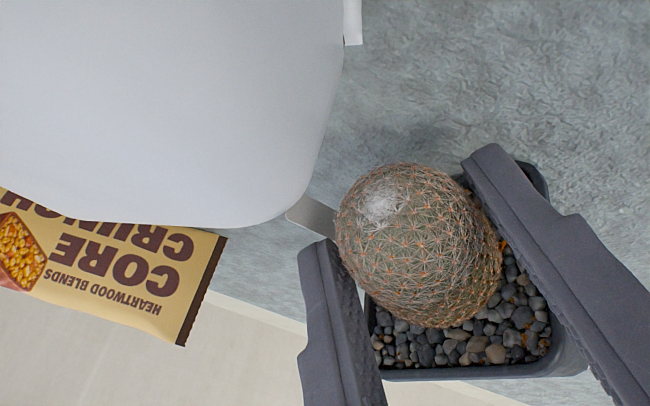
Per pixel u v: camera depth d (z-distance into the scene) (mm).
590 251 90
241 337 459
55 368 385
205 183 70
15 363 376
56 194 79
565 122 143
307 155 87
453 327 152
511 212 107
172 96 53
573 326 85
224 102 59
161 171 64
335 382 102
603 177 158
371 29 131
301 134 81
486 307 144
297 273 268
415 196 115
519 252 107
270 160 75
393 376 154
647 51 119
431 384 517
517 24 121
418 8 123
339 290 123
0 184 79
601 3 112
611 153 149
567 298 87
